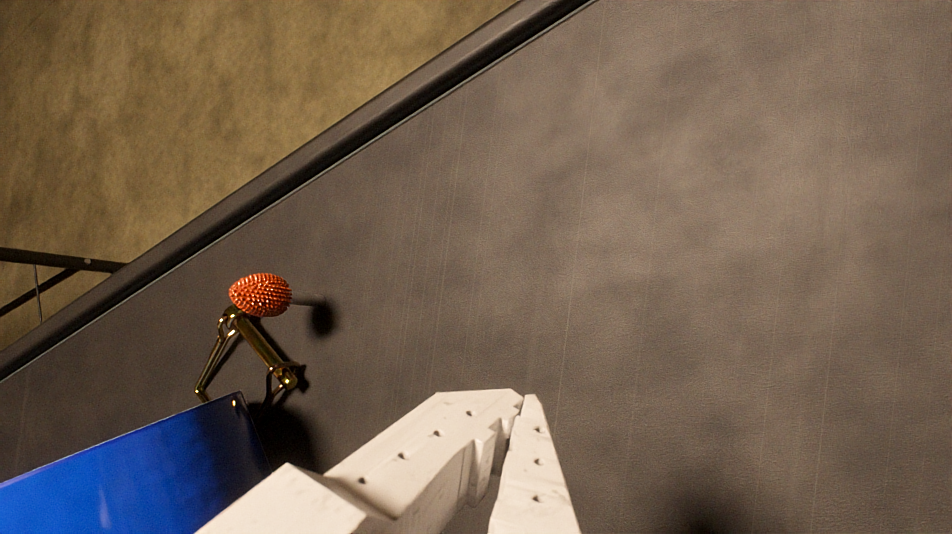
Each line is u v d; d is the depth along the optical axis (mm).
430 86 353
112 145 1920
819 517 252
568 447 299
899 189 250
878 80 257
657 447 281
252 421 345
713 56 286
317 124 1575
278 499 108
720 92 284
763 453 263
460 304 330
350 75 1544
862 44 261
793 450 258
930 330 242
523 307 315
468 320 327
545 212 315
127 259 1841
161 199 1800
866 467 246
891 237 250
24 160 2121
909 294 246
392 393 343
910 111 251
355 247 363
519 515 124
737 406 269
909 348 244
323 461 359
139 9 1926
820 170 263
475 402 152
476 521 315
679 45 293
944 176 244
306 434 366
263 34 1685
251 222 399
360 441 349
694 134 287
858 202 256
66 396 464
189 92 1791
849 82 261
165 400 418
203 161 1739
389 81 1492
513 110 327
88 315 468
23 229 2086
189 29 1816
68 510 253
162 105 1836
